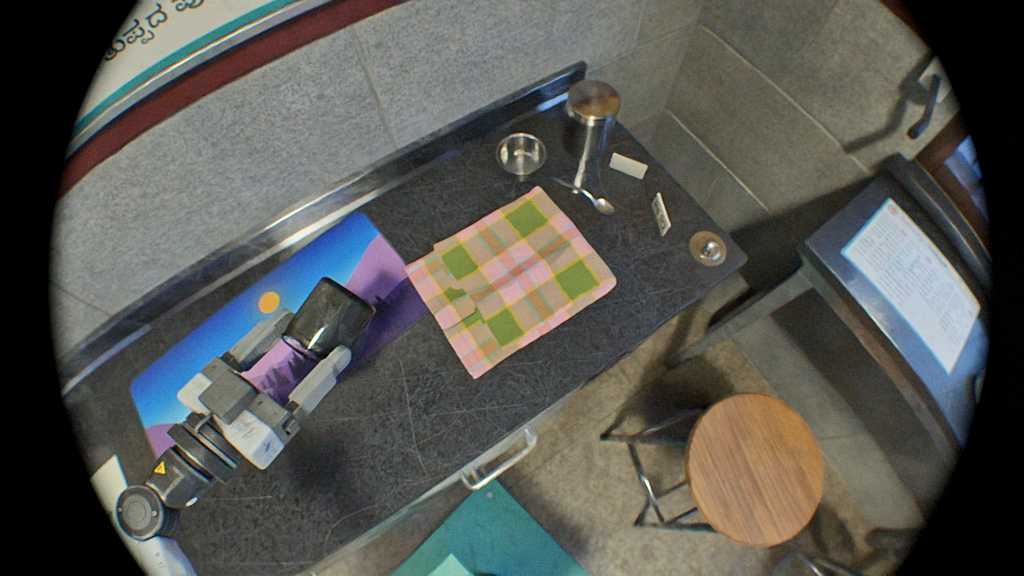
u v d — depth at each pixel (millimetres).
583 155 822
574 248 732
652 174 825
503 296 697
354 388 658
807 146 928
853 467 1314
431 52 650
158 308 678
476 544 1326
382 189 802
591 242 764
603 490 1406
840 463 1370
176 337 686
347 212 787
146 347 678
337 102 622
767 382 1555
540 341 691
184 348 676
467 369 672
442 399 653
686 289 729
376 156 761
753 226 1221
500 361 677
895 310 650
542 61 814
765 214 1155
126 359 668
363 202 794
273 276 731
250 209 678
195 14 395
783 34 829
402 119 727
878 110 736
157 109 454
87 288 567
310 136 641
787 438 835
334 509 587
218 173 587
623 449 1459
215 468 311
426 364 675
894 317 645
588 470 1432
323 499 592
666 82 1163
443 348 685
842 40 725
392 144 763
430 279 727
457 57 688
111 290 606
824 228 712
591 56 885
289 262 742
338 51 556
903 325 640
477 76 749
